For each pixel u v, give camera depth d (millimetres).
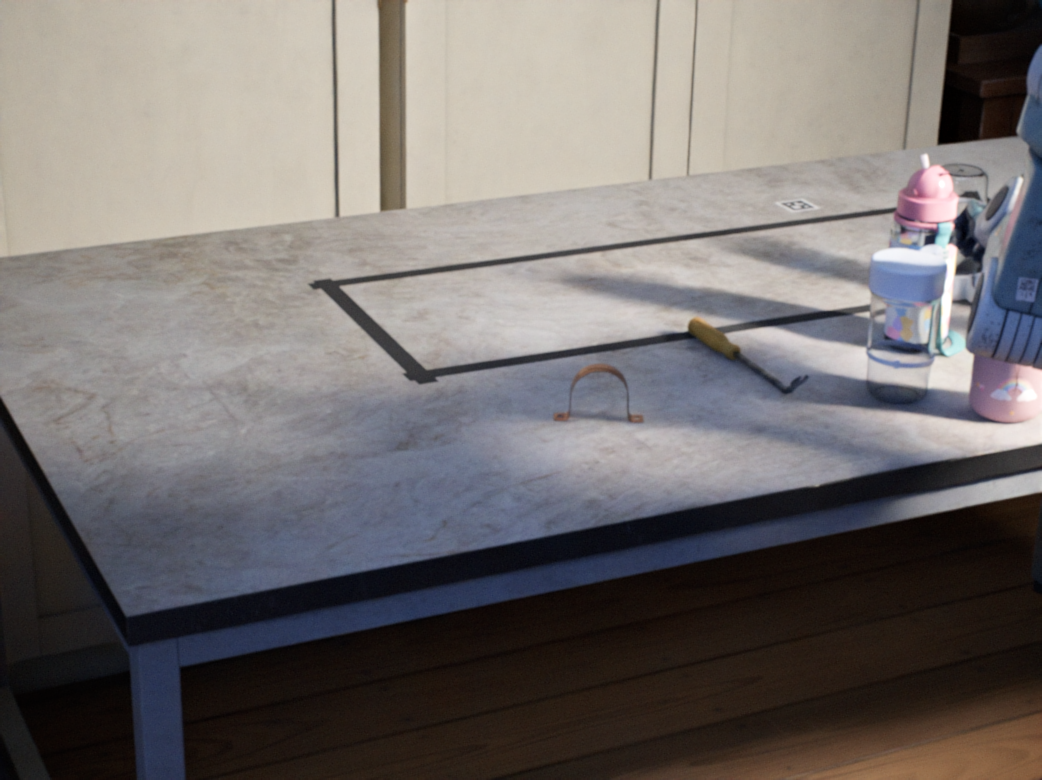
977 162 2851
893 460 1929
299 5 2713
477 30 2862
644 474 1888
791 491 1868
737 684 3019
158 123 2687
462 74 2876
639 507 1825
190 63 2676
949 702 2986
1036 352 1616
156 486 1843
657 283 2366
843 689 3013
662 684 3015
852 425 2002
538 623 3174
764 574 3339
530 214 2593
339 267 2393
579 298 2315
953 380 2115
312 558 1721
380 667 3042
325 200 2832
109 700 2941
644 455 1927
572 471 1891
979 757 2853
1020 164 2847
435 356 2144
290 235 2496
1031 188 1525
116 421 1973
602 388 2075
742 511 1852
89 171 2669
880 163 2836
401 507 1814
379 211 2866
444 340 2187
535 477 1877
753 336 2218
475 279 2365
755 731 2902
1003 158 2873
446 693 2978
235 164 2755
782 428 1992
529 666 3054
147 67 2653
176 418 1982
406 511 1807
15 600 2839
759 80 3098
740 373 2119
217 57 2689
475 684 3003
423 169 2895
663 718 2929
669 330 2229
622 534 1803
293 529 1770
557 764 2814
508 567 1764
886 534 3482
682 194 2685
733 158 3129
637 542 1814
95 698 2945
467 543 1753
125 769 2780
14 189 2634
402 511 1807
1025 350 1618
